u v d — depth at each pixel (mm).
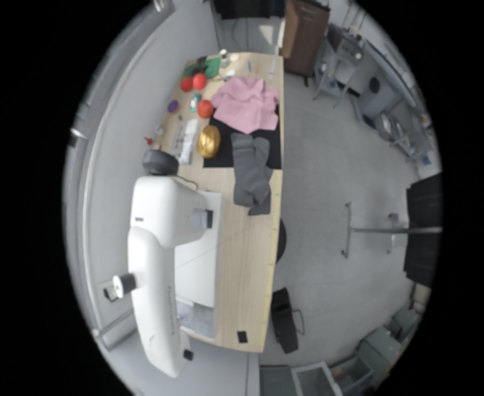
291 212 1225
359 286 1135
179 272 371
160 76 418
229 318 433
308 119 1309
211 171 480
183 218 241
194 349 408
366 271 1148
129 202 403
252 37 1023
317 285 1159
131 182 407
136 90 303
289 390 678
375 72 765
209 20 588
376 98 893
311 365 1004
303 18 581
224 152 485
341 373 839
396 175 1245
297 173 1256
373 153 1274
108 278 246
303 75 1317
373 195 1225
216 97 495
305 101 1332
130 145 365
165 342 163
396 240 1050
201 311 360
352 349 1031
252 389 271
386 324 1014
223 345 420
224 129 494
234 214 466
